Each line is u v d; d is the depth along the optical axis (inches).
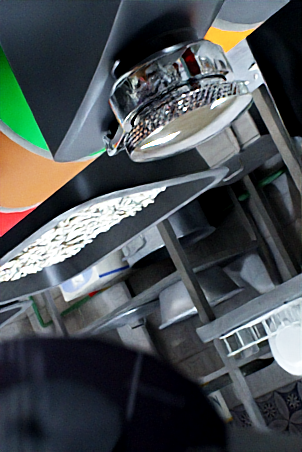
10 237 20.42
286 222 160.14
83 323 198.46
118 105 6.03
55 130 7.29
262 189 162.21
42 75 7.12
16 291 25.44
